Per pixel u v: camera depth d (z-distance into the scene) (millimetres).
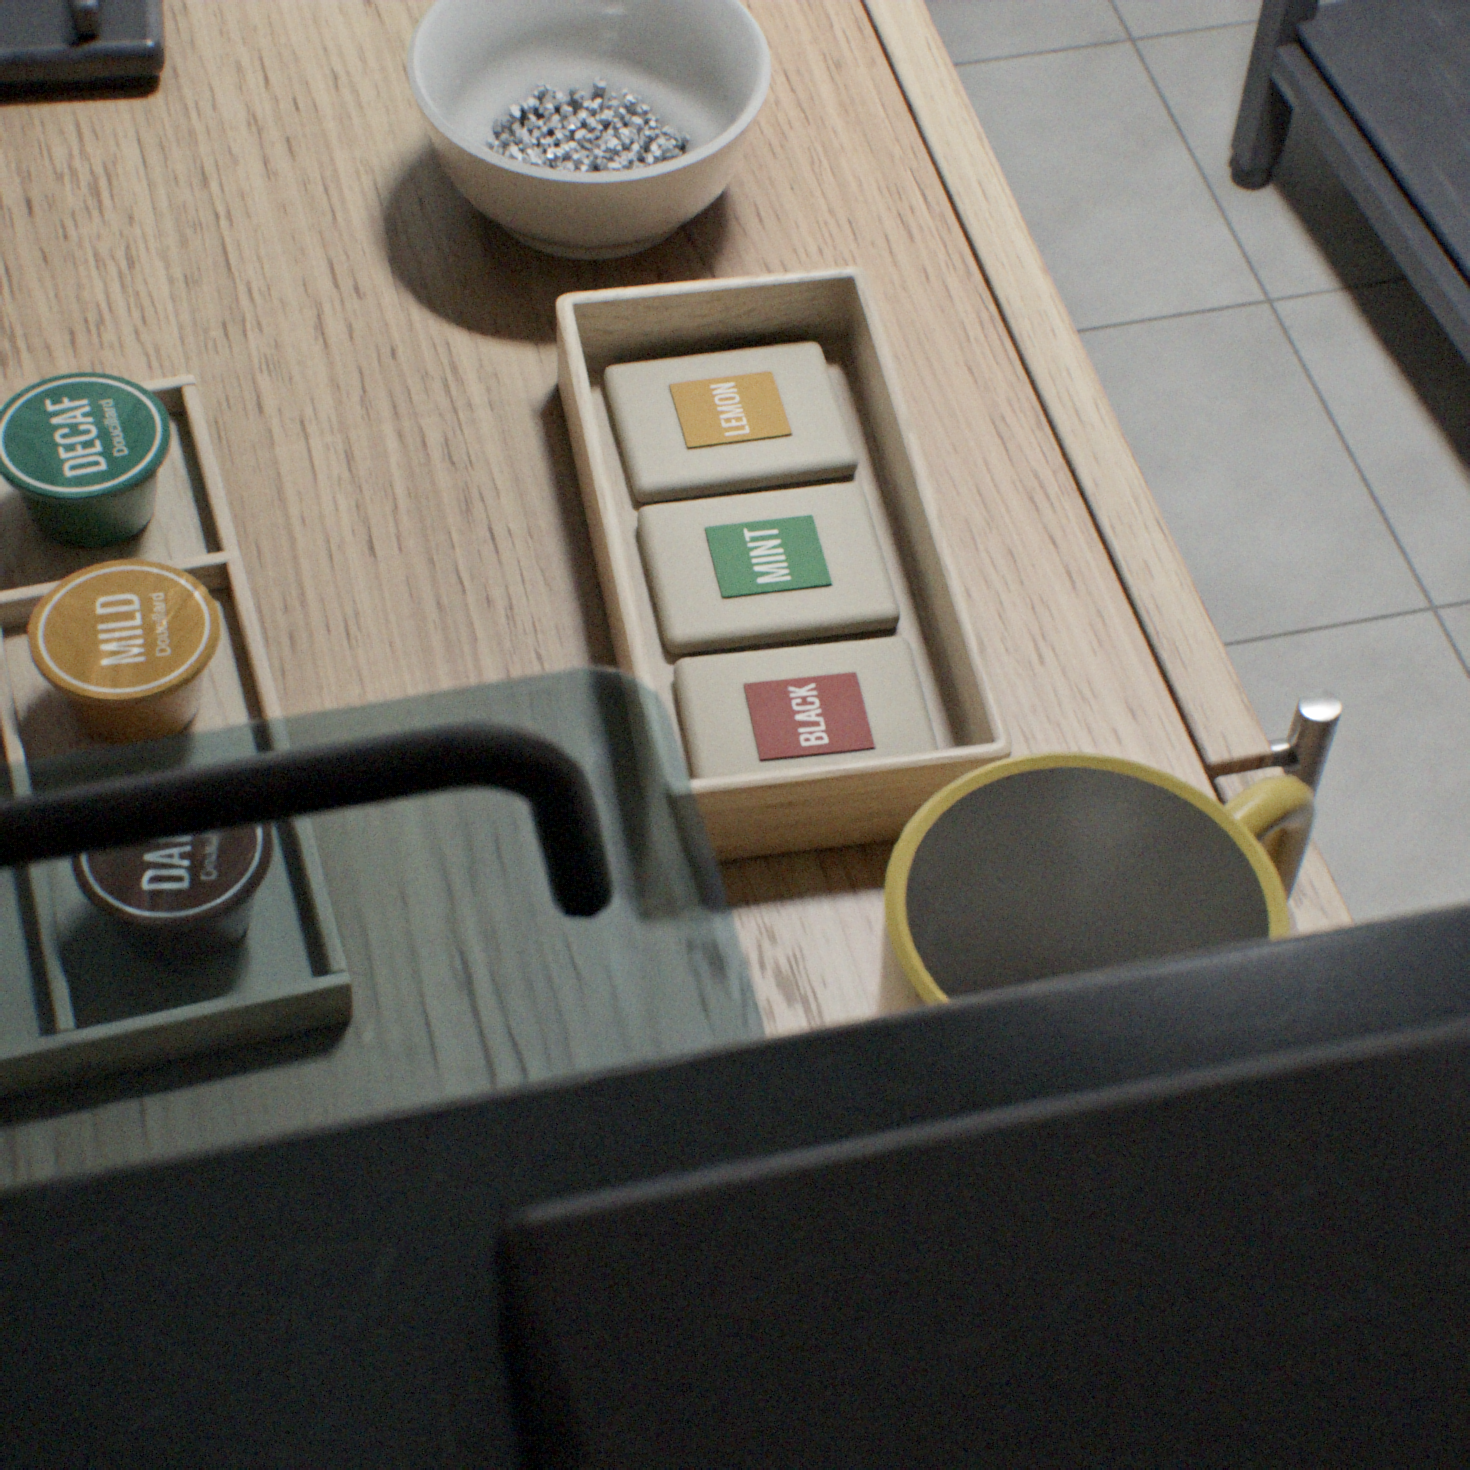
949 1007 368
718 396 788
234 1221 346
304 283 829
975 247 851
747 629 739
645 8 859
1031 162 2224
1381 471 2033
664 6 856
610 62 869
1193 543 1985
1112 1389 319
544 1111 357
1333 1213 333
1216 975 372
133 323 817
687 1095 359
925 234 851
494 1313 340
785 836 703
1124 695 745
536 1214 330
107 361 807
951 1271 327
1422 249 1975
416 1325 338
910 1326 323
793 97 887
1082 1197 333
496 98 860
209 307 822
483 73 857
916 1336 322
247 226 843
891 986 590
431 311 824
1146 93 2278
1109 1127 339
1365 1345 323
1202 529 1993
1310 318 2126
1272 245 2174
